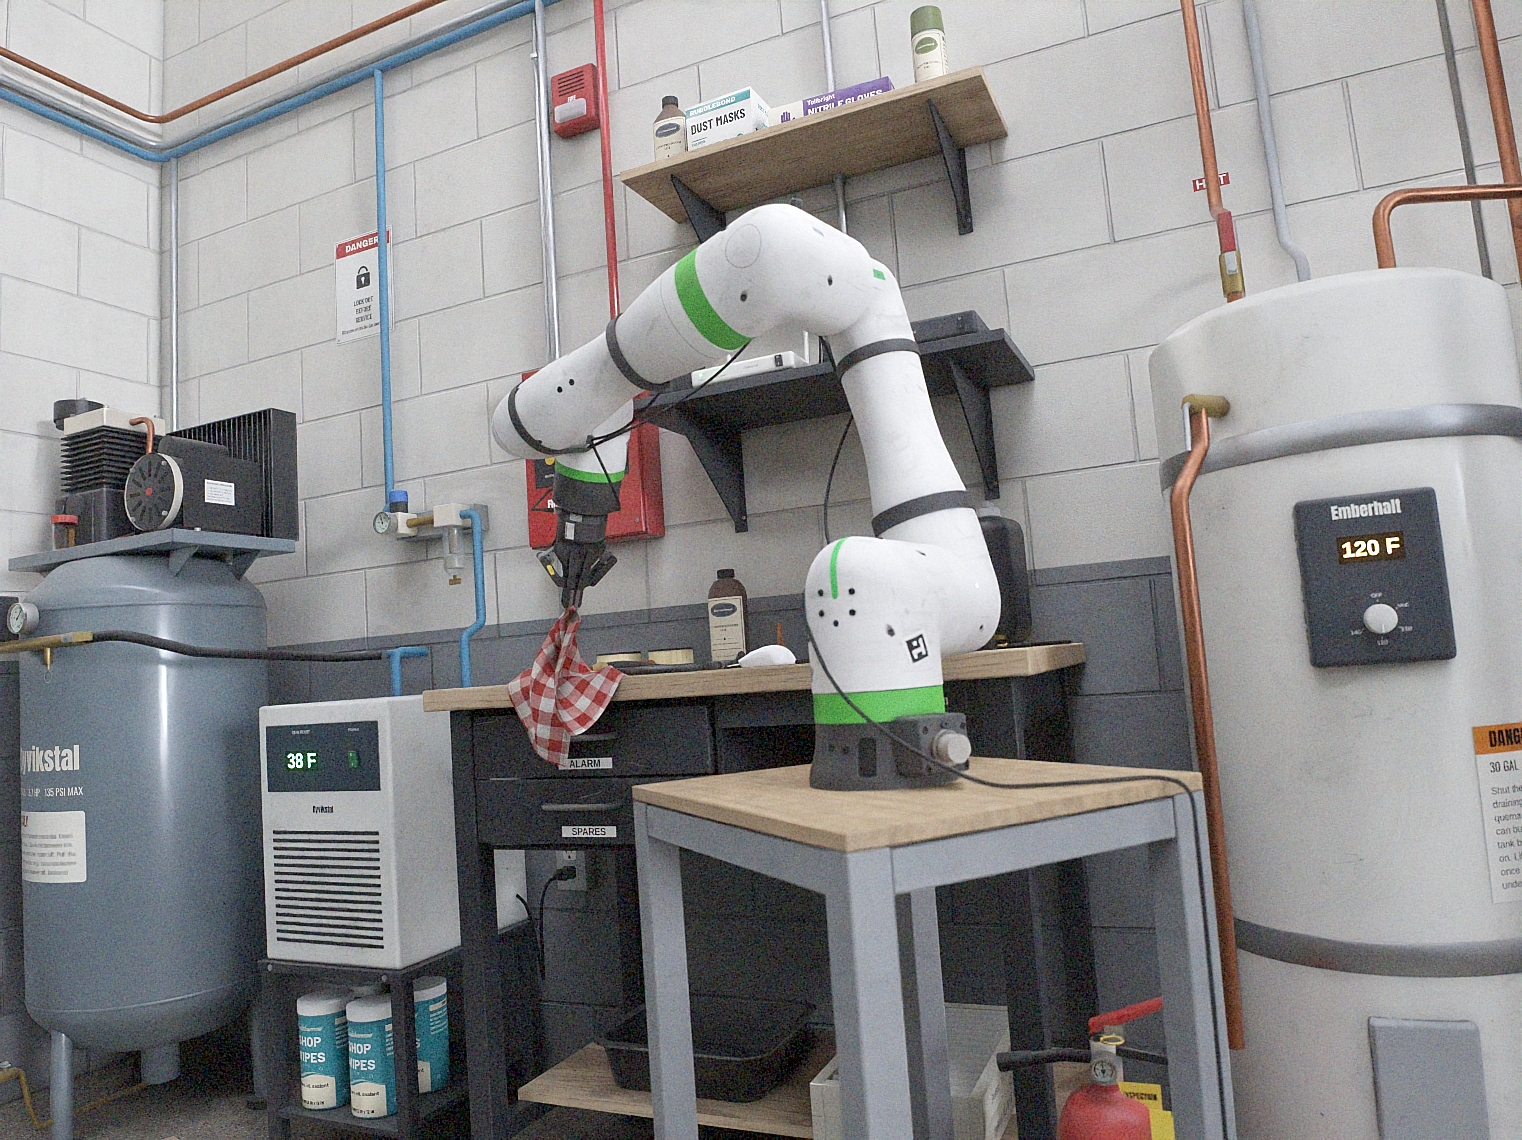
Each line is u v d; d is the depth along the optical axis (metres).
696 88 2.233
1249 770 1.287
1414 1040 1.132
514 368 2.390
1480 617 1.167
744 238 1.117
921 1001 1.278
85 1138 2.124
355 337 2.604
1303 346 1.239
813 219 1.145
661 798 1.099
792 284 1.125
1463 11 1.636
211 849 2.176
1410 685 1.169
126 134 2.857
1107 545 1.823
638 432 2.143
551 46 2.406
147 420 2.400
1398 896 1.159
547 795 1.626
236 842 2.233
